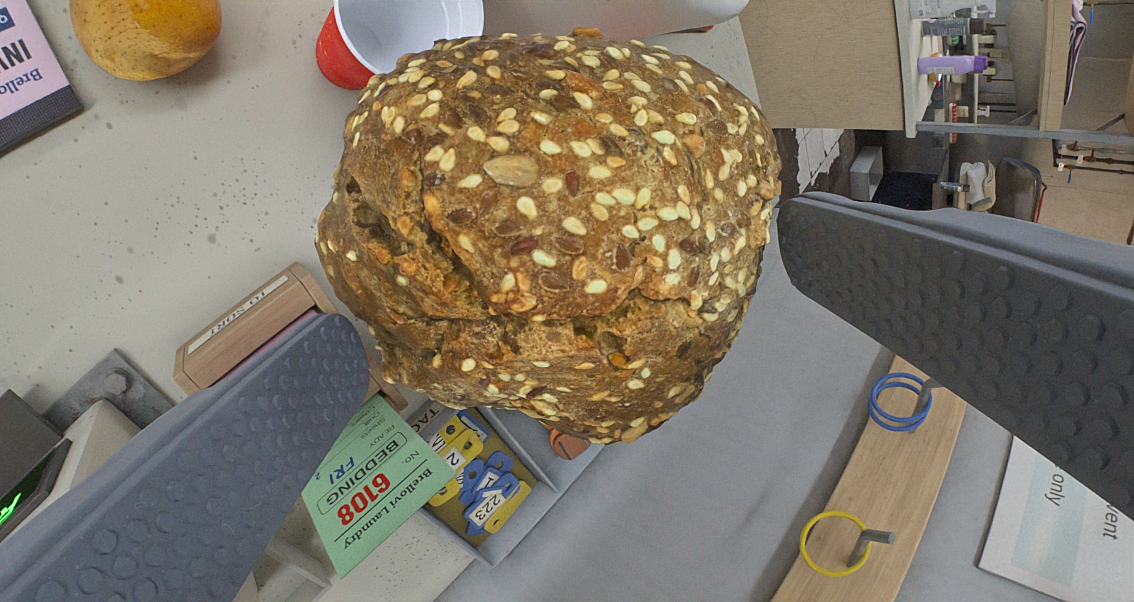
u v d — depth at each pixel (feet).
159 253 0.741
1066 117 9.297
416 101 0.274
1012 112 10.149
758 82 6.030
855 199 12.611
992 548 0.857
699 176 0.291
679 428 1.587
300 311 0.808
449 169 0.267
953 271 0.182
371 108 0.298
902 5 4.035
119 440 0.626
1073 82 8.671
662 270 0.297
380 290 0.324
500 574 1.381
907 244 0.213
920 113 5.053
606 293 0.288
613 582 1.238
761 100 6.194
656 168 0.278
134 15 0.506
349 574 1.140
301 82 0.860
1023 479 0.931
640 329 0.314
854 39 4.724
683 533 1.281
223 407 0.212
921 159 13.410
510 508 1.430
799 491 1.233
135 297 0.722
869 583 0.909
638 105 0.276
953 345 0.189
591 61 0.282
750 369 1.659
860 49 4.755
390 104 0.281
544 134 0.270
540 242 0.275
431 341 0.343
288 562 0.922
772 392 1.542
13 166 0.534
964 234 0.181
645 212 0.282
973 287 0.169
